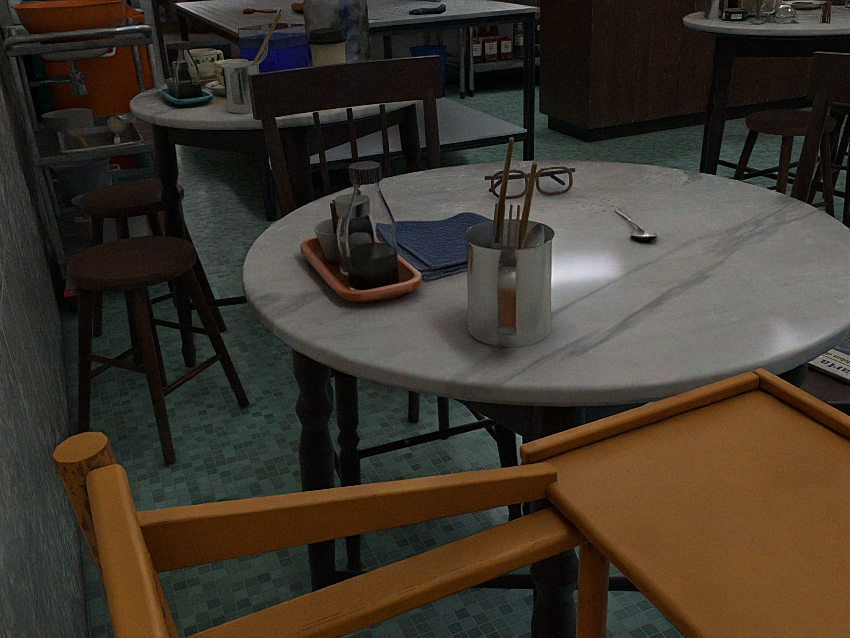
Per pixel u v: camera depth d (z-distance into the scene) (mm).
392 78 1633
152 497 1858
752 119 2914
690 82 4635
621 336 811
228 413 2167
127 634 299
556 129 4818
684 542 518
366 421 2102
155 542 461
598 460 600
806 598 472
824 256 970
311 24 2138
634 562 505
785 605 468
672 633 1443
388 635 1468
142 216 2910
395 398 2197
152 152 3245
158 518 460
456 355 791
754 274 932
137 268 1879
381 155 3651
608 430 620
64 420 2017
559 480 581
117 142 2736
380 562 1636
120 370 2408
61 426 1902
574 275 953
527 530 558
